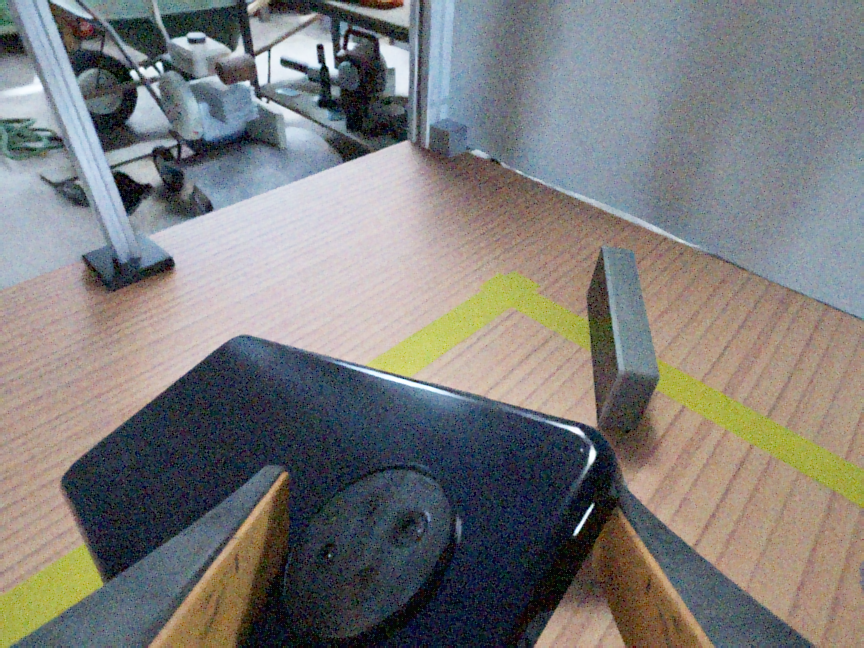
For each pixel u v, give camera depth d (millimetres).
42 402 387
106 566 125
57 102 399
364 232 581
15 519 321
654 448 387
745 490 365
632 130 593
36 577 297
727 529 343
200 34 1892
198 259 527
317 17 3187
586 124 624
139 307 469
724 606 65
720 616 63
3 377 402
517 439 101
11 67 3539
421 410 121
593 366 439
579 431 96
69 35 3780
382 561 90
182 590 64
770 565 326
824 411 423
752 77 491
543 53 614
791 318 510
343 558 94
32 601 288
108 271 485
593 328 461
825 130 468
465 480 98
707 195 565
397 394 130
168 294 485
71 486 167
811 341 486
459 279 527
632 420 386
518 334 471
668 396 426
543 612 78
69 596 291
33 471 346
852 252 496
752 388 438
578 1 562
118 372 412
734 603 66
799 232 517
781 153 501
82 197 2353
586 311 500
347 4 2095
